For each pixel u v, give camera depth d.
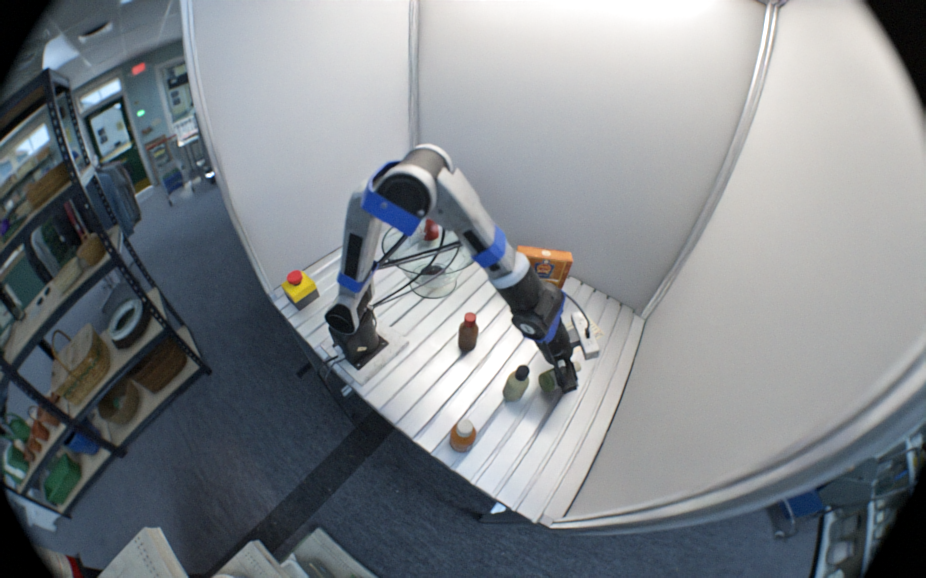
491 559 0.860
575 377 0.465
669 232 0.556
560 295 0.416
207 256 2.100
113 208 1.311
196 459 0.964
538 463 0.448
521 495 0.416
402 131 0.818
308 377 1.426
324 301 0.692
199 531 0.704
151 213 2.775
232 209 0.504
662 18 0.306
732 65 0.275
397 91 0.717
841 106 0.067
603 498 0.304
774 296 0.168
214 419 1.149
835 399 0.061
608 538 0.886
